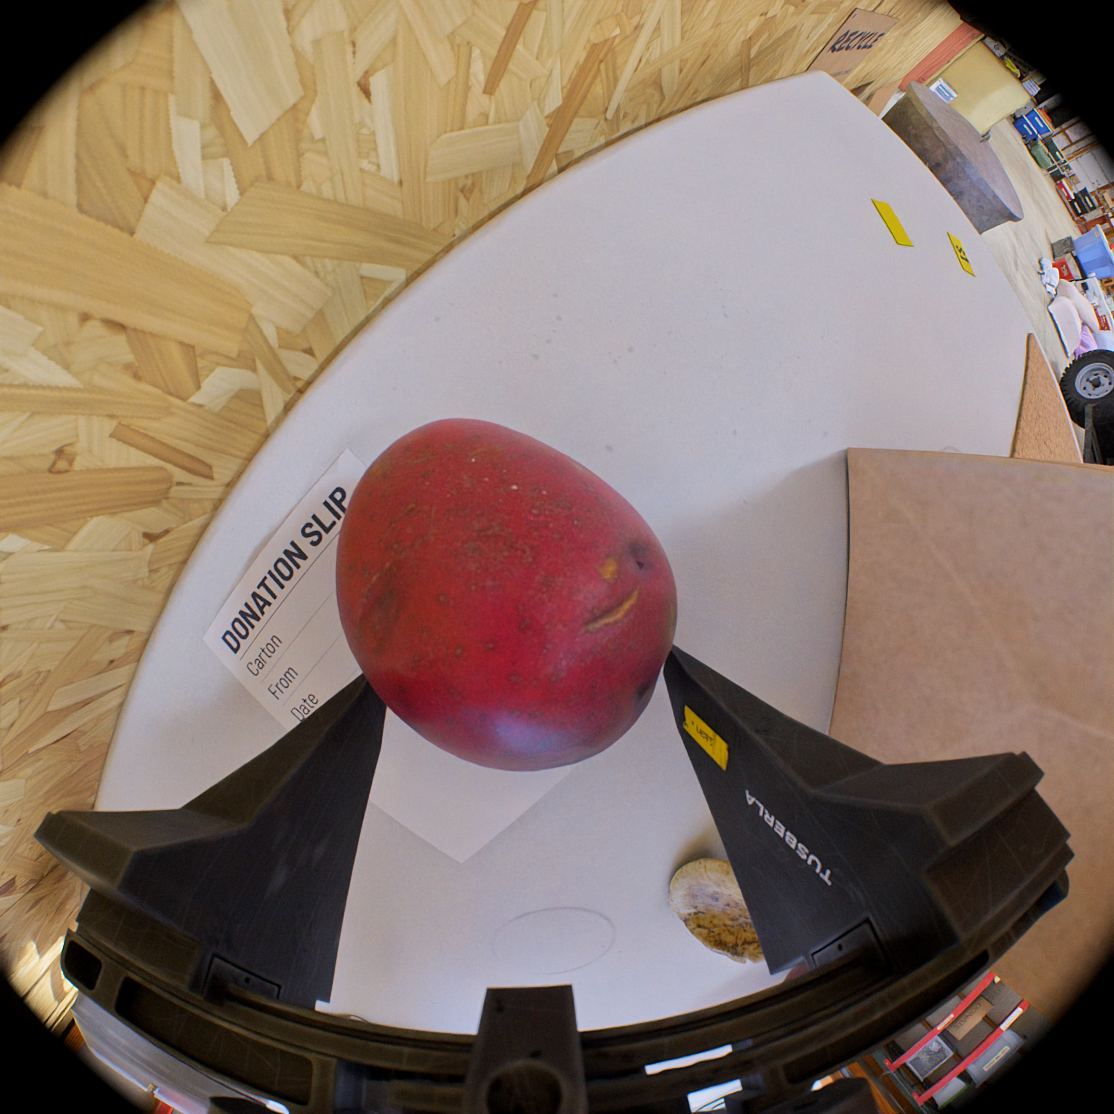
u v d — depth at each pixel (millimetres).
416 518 69
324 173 80
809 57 164
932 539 107
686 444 135
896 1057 969
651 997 153
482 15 54
